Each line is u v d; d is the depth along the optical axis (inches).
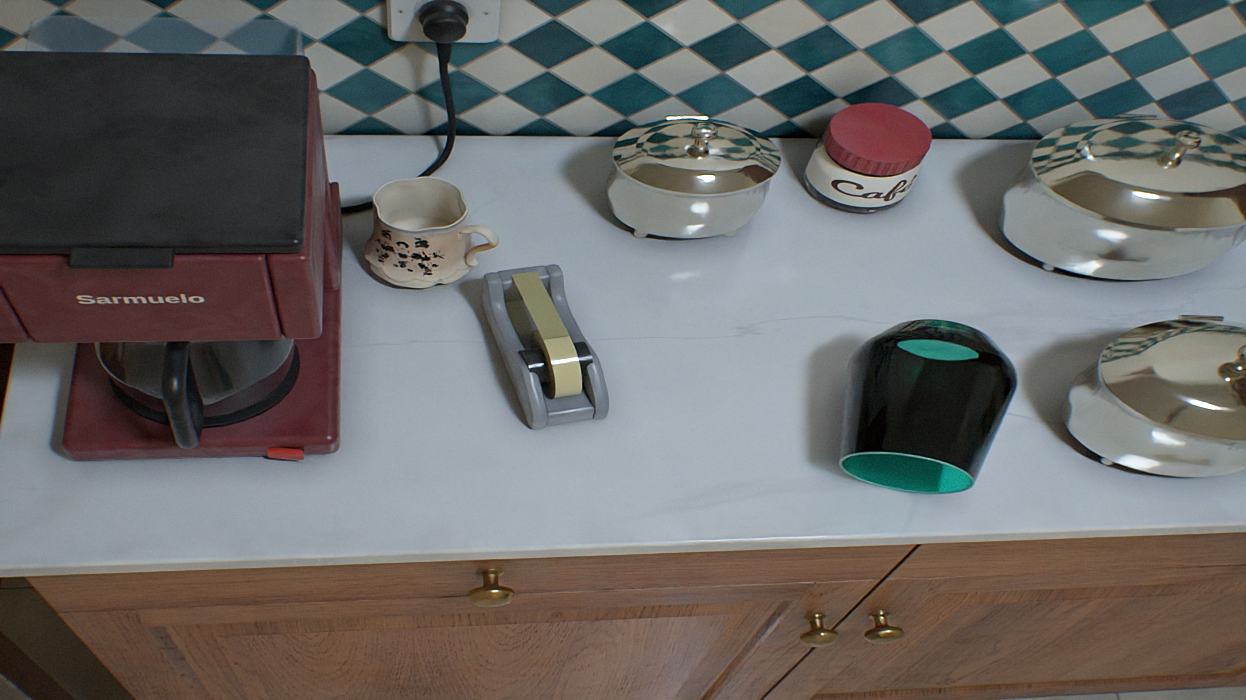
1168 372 39.07
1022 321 45.71
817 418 42.42
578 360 39.70
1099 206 43.16
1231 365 39.18
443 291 43.91
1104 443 41.11
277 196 29.64
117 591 40.92
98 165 29.64
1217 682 68.03
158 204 29.15
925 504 40.92
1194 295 47.25
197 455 38.73
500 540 38.70
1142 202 42.96
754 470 41.01
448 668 53.17
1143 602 52.00
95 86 31.07
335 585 42.03
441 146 47.81
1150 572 47.96
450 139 46.66
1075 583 48.55
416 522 38.76
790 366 43.54
